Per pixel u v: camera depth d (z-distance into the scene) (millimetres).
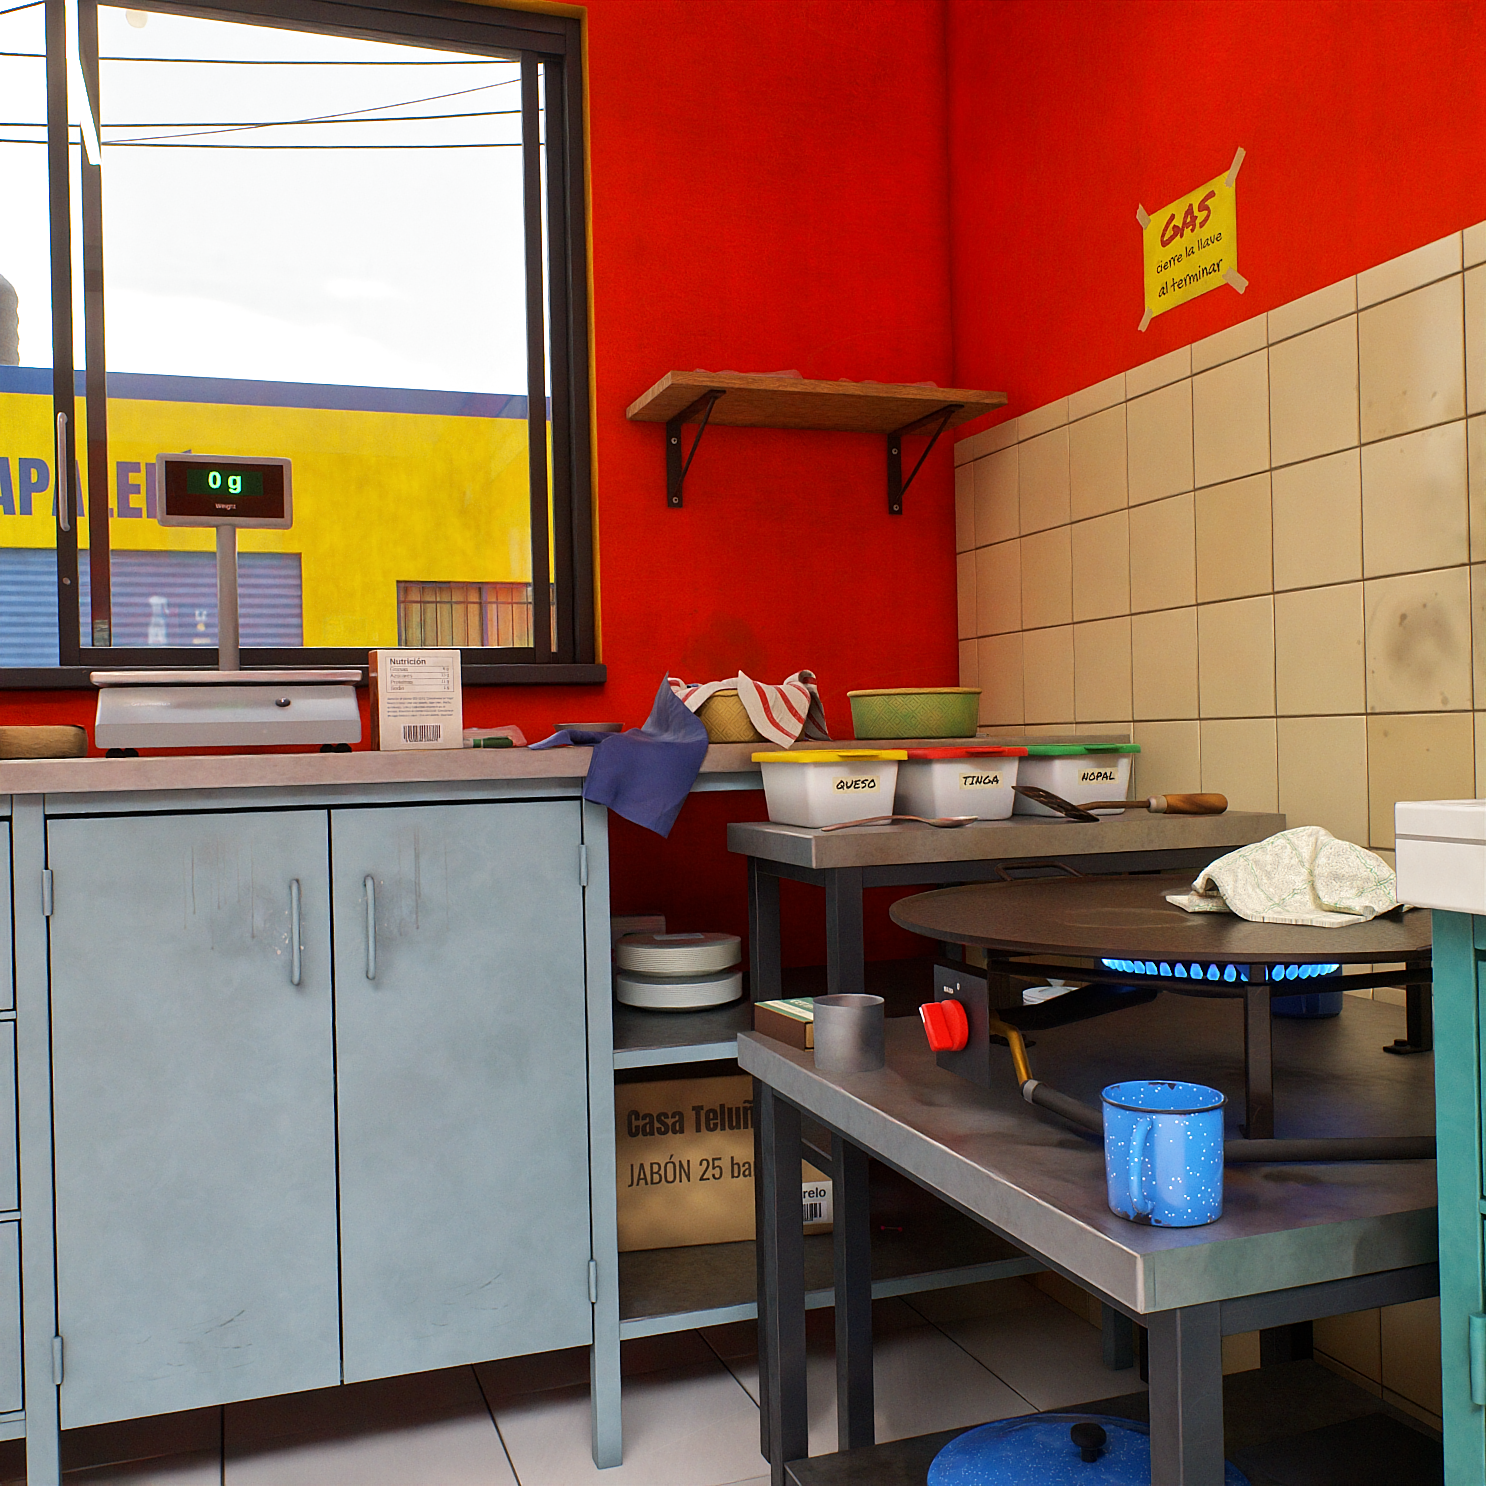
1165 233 2021
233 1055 1695
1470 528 1536
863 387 2272
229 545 2067
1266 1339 1804
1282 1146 1026
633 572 2417
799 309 2519
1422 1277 938
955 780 1765
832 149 2542
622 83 2418
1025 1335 2219
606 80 2409
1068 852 1696
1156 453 2048
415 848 1768
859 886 1608
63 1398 1635
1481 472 1521
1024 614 2394
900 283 2583
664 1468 1839
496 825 1801
